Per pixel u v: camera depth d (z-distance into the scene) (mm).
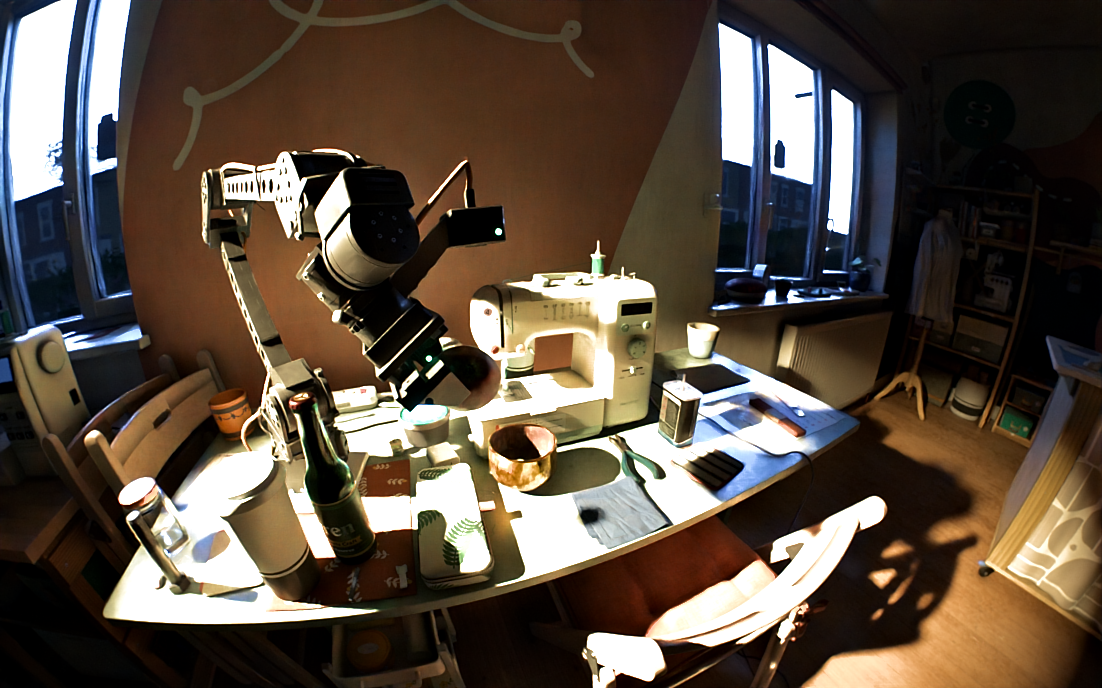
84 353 499
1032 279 1335
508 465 485
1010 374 1554
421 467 572
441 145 794
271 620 267
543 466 494
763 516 1307
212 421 705
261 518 261
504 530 449
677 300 1209
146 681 380
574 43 817
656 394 843
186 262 622
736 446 623
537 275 657
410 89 720
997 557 646
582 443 653
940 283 1647
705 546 604
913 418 1890
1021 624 449
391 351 269
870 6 1184
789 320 1516
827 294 1607
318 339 818
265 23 518
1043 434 717
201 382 642
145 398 540
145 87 434
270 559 271
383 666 454
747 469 556
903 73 1482
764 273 1470
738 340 1400
